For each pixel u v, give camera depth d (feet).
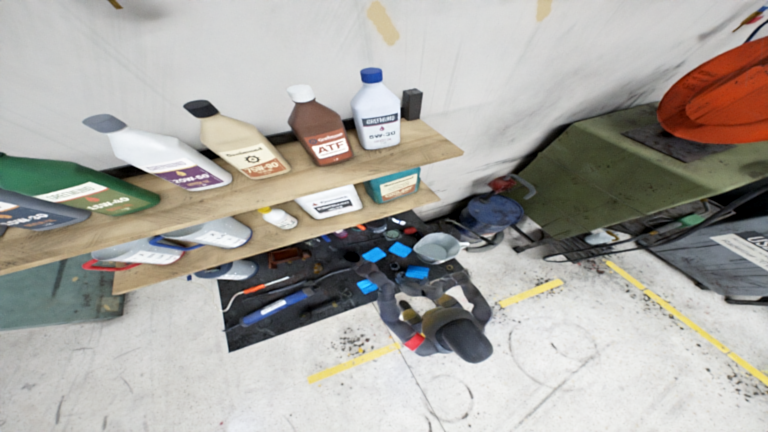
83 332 5.723
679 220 3.543
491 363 5.037
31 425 4.672
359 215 2.711
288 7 1.246
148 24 1.133
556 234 4.896
